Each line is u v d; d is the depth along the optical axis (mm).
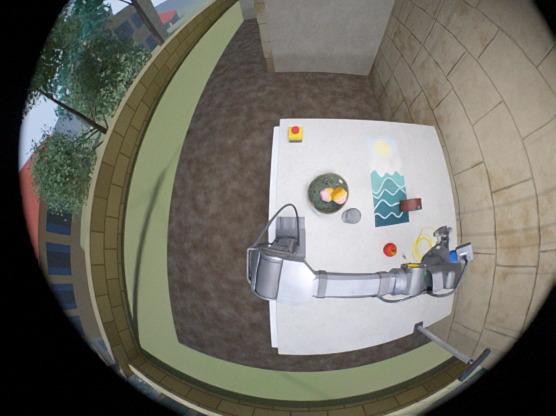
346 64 2095
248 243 1441
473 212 589
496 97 406
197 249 1388
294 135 796
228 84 2232
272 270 220
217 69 2409
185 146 1846
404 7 965
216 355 838
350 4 1234
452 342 291
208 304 1148
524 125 256
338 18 1428
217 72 2374
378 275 218
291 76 2249
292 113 1987
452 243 606
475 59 478
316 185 719
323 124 882
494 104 430
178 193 1615
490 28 276
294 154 818
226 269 1328
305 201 733
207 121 1979
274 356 913
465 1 335
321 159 807
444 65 761
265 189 1645
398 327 456
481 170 562
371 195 736
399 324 464
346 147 830
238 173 1709
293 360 892
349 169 786
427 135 862
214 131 1915
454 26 532
